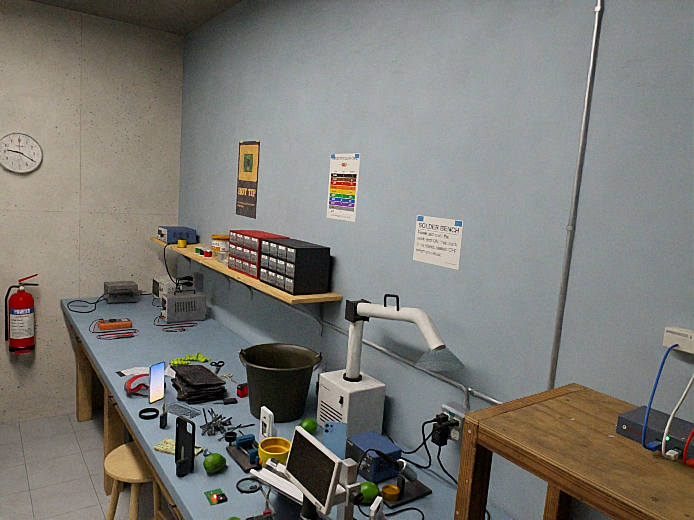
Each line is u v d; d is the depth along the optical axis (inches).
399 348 75.59
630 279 48.58
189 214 149.68
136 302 145.27
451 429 64.04
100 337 112.11
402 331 74.99
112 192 146.43
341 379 75.90
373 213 80.05
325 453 44.59
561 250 54.31
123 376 92.07
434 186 69.27
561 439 39.89
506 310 60.12
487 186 62.07
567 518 53.38
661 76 46.06
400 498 60.73
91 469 121.43
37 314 140.17
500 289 60.76
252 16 113.74
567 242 53.38
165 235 137.29
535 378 57.10
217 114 131.12
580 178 52.37
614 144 49.59
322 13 90.85
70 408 148.56
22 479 115.49
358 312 73.55
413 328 73.08
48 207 137.89
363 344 82.68
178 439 65.00
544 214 55.87
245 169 117.79
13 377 139.09
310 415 82.04
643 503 31.96
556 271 54.82
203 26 138.22
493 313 61.65
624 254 48.99
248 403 84.77
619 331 49.49
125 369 95.40
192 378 84.95
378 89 78.56
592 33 51.16
